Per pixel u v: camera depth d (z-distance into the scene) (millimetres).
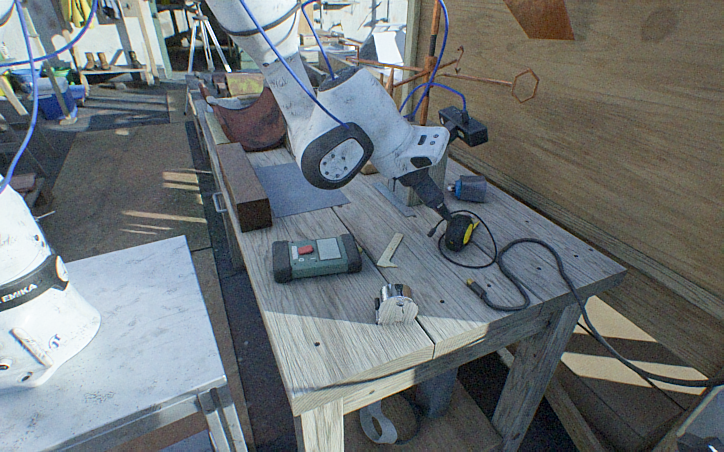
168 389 506
